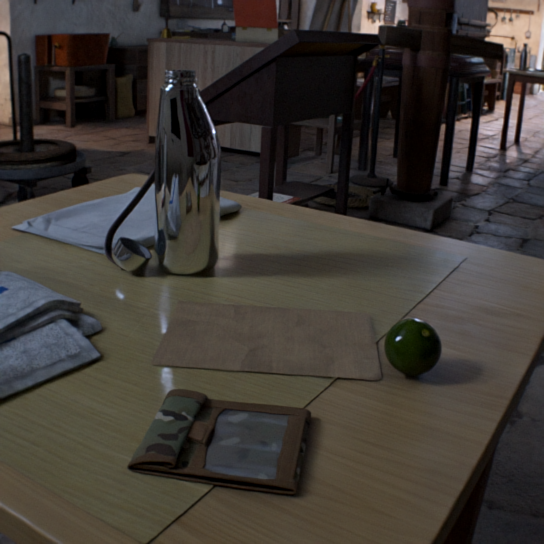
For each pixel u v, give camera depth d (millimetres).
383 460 454
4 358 517
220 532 379
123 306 668
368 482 431
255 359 579
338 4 5794
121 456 440
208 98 2649
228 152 5127
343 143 3195
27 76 3479
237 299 701
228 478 416
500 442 1709
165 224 733
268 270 784
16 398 496
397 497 417
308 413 494
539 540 1355
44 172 3430
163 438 443
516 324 678
